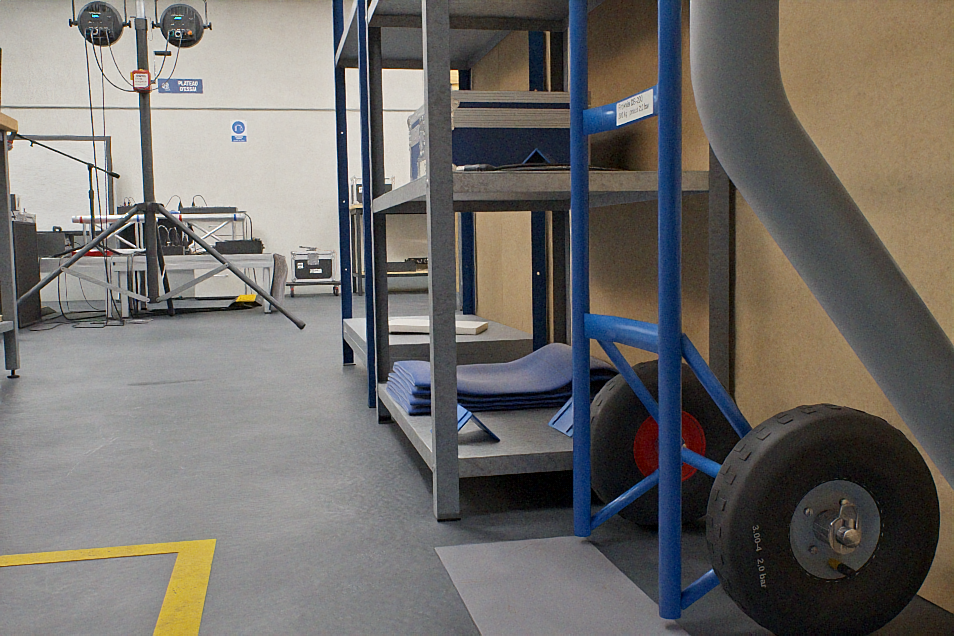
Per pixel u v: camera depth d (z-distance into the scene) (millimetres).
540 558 1307
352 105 8990
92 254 6512
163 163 8683
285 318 5920
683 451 1365
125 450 2093
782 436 983
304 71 8877
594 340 2298
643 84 1943
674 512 1047
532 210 2422
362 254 9114
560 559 1302
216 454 2034
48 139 8125
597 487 1416
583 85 1310
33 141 6027
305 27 8849
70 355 4037
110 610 1162
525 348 2661
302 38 8851
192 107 8671
